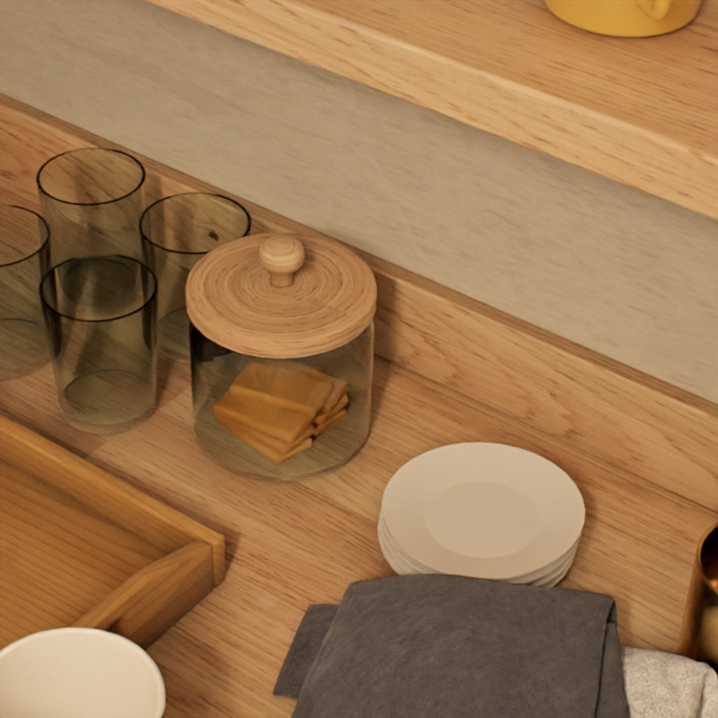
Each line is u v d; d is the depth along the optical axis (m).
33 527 1.040
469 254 1.115
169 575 0.967
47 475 1.063
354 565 1.036
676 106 0.755
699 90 0.766
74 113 1.280
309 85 1.125
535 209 1.064
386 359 1.190
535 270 1.089
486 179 1.076
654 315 1.050
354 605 0.983
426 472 1.055
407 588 0.975
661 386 1.065
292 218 1.197
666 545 1.057
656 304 1.045
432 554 0.999
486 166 1.070
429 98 0.799
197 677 0.965
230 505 1.073
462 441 1.126
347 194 1.154
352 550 1.046
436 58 0.785
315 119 1.137
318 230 1.188
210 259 1.082
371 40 0.802
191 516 1.065
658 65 0.783
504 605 0.950
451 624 0.941
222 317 1.036
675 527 1.069
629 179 0.754
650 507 1.082
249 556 1.039
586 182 1.031
